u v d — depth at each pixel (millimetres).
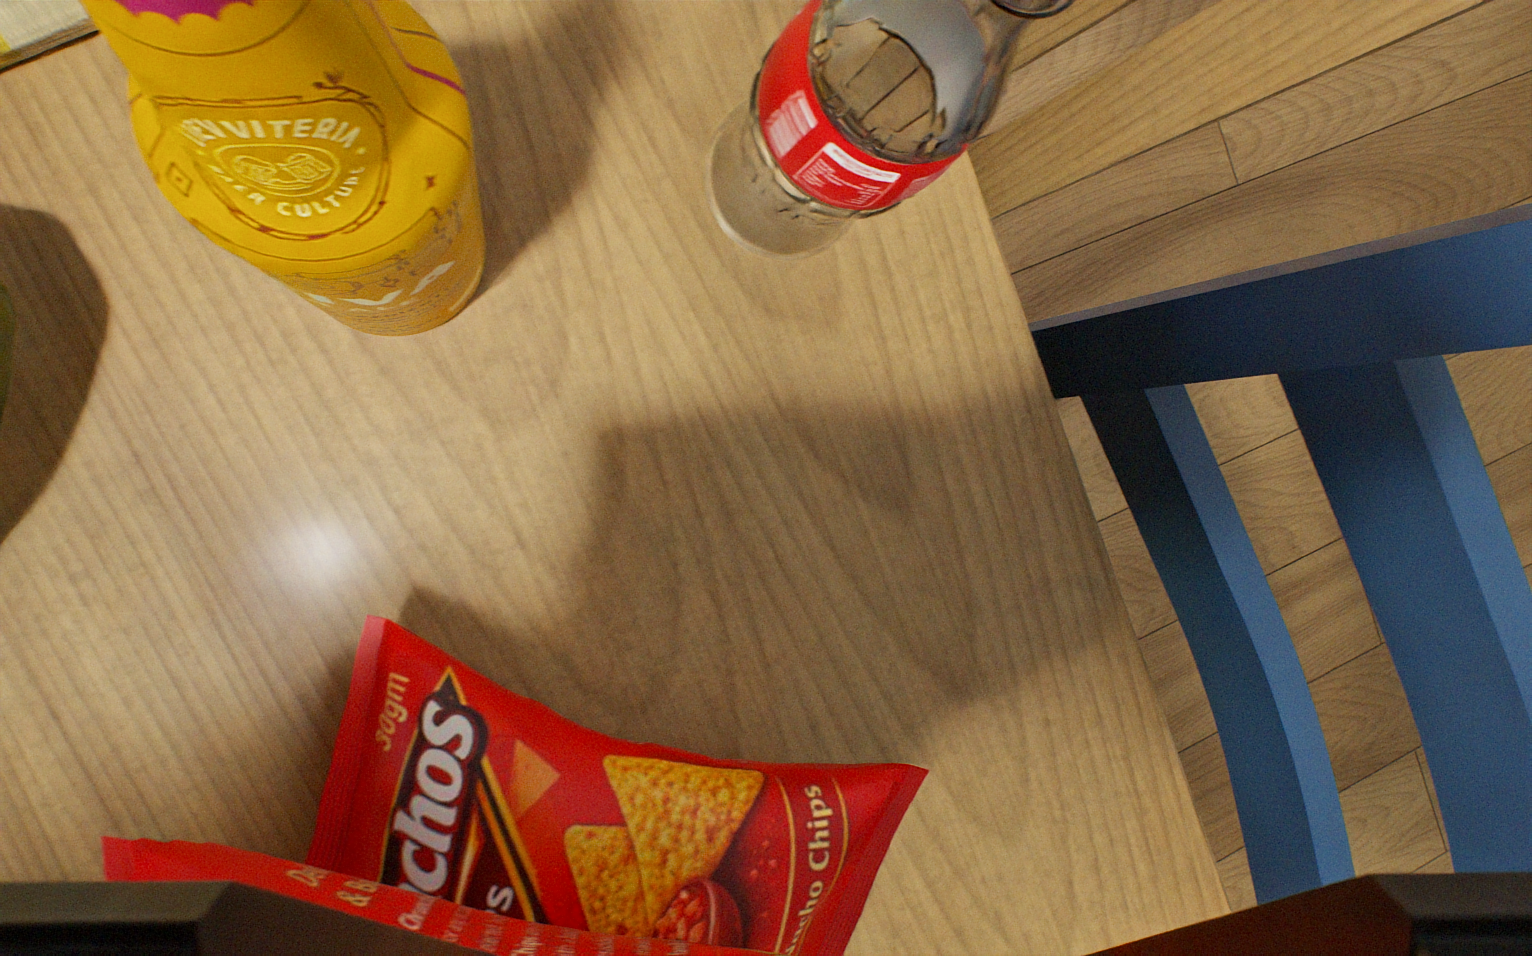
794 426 332
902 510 343
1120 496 1218
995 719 356
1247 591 434
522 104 306
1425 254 287
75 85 276
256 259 172
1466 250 277
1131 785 372
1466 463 322
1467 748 365
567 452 314
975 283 346
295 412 294
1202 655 478
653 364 320
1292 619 1290
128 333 282
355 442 299
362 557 301
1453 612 341
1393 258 296
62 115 276
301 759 299
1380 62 1282
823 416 335
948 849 354
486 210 305
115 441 283
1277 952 86
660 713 326
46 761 282
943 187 341
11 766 280
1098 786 368
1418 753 1351
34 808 282
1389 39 280
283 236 164
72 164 277
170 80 118
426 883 255
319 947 86
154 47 109
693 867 269
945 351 345
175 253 284
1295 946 83
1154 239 1212
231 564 292
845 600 340
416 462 303
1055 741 363
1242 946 92
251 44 111
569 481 315
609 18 311
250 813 296
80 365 280
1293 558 1286
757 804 281
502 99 304
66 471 280
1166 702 1248
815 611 337
